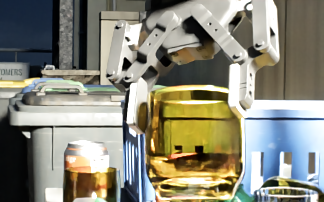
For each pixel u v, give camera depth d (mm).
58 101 2594
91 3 13461
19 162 4693
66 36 5929
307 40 1977
